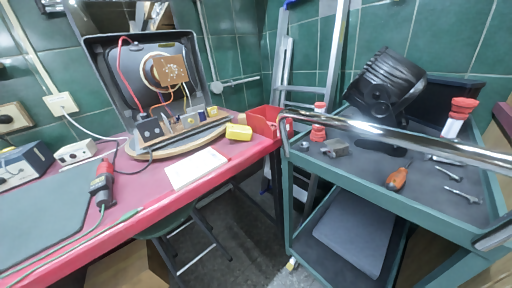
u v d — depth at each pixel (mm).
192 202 599
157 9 611
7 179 365
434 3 434
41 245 210
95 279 605
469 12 385
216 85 949
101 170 354
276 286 720
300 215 1062
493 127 400
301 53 888
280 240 912
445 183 259
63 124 570
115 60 443
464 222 182
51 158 505
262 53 1122
